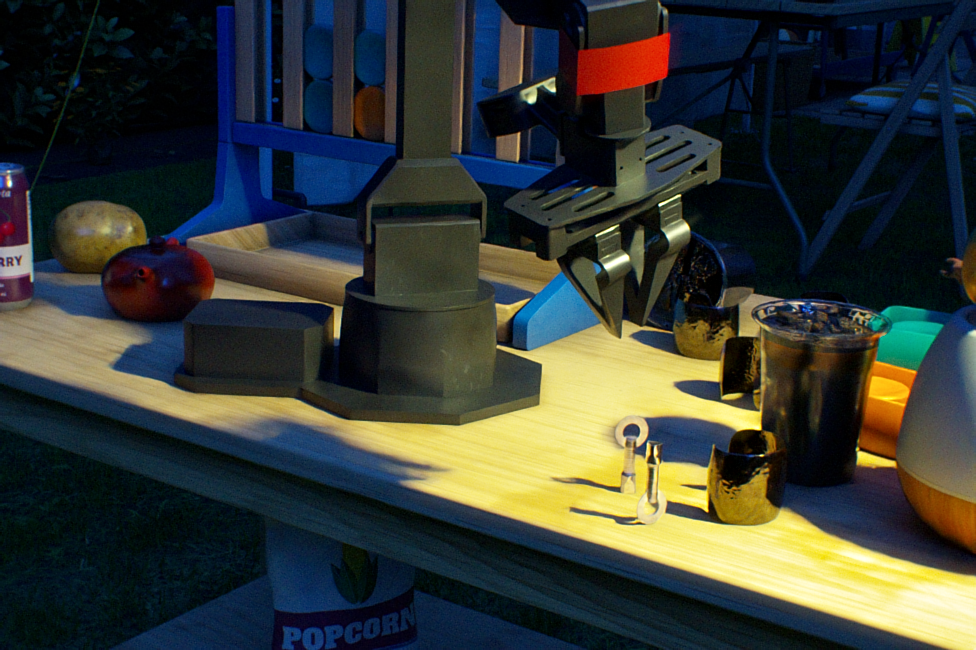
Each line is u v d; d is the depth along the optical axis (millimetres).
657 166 980
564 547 1030
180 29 6252
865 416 1183
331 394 1251
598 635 2194
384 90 1582
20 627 2134
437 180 1258
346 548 1608
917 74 4014
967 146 6640
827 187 5610
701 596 977
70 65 5757
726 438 1210
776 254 4539
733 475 1033
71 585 2292
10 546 2405
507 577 1117
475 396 1258
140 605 2234
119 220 1613
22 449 2820
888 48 9591
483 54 4978
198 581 2289
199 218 1688
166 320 1466
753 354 1312
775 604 947
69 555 2392
